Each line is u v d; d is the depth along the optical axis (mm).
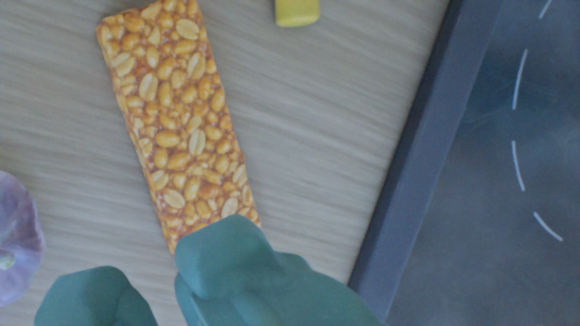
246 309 77
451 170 281
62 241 236
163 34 215
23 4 211
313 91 254
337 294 74
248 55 241
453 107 263
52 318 91
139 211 243
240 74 242
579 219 315
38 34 215
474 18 255
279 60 246
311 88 253
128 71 214
